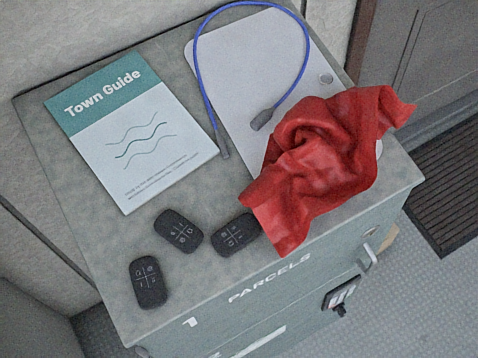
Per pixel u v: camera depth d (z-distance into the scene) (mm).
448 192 1793
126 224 721
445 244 1720
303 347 1593
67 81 810
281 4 877
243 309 848
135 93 797
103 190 740
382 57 1373
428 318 1634
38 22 727
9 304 1165
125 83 803
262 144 769
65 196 735
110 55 844
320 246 783
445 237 1730
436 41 1456
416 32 1360
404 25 1300
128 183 738
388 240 1629
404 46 1387
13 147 896
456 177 1816
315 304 1158
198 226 722
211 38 842
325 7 1034
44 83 819
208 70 818
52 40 763
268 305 920
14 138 881
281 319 1091
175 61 828
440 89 1748
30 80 800
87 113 782
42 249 1209
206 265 701
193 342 851
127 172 745
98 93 796
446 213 1763
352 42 1164
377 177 756
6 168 929
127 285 688
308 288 981
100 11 766
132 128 773
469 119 1915
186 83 813
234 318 866
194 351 908
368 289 1666
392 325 1623
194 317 736
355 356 1585
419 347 1599
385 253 1713
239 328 948
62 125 773
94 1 747
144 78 808
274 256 707
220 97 799
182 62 828
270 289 835
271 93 804
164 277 693
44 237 1187
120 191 733
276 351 1430
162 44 841
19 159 928
